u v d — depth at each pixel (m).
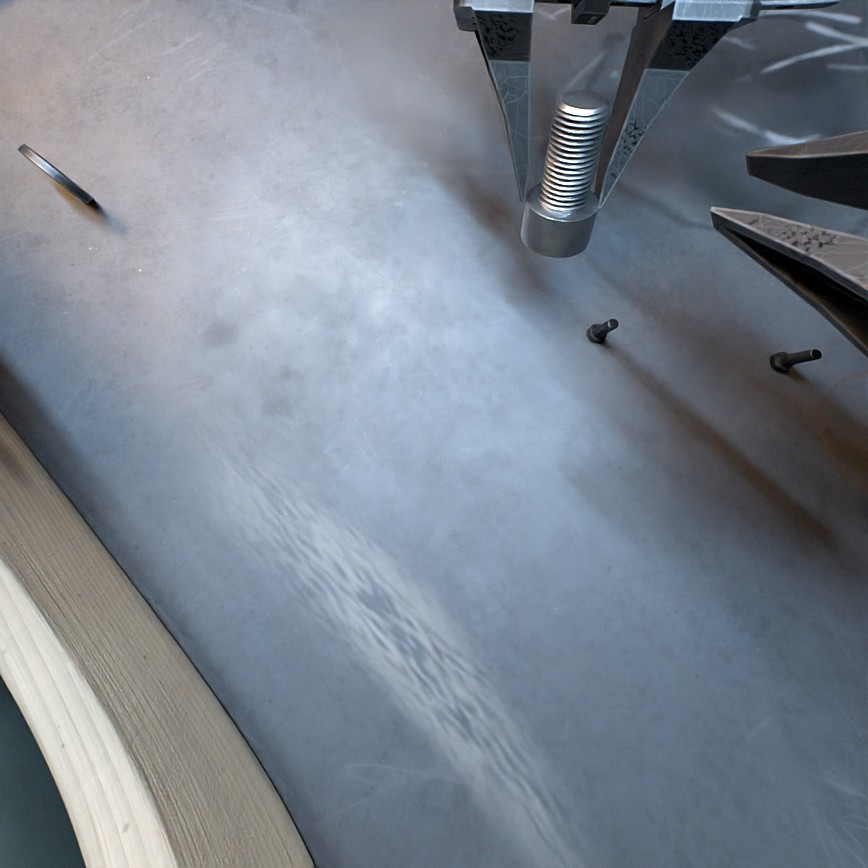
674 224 0.345
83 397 0.326
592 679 0.286
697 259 0.339
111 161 0.362
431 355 0.328
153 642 0.277
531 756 0.279
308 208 0.352
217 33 0.384
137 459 0.317
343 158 0.360
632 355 0.326
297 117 0.368
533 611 0.294
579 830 0.274
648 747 0.280
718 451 0.312
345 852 0.273
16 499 0.276
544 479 0.310
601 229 0.345
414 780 0.278
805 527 0.302
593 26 0.380
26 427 0.322
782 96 0.364
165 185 0.357
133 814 0.219
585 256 0.341
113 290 0.341
